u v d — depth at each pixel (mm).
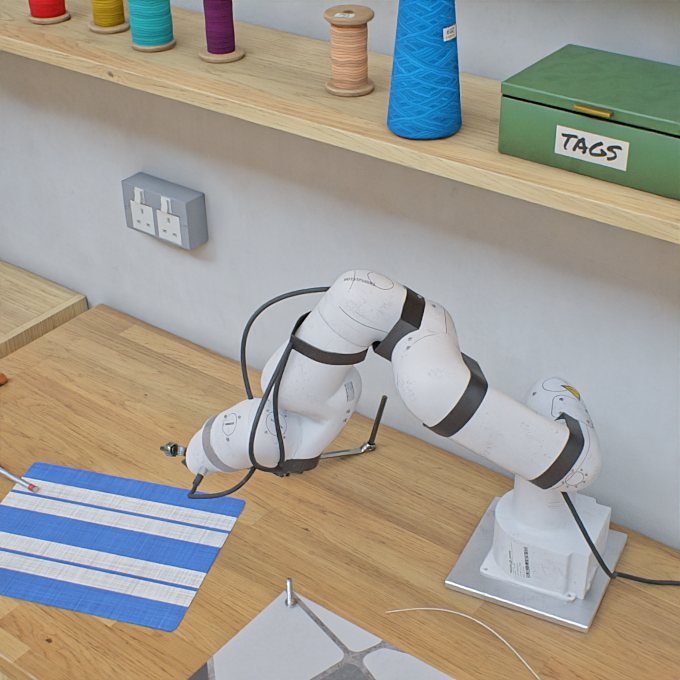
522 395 1672
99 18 1633
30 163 2151
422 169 1289
